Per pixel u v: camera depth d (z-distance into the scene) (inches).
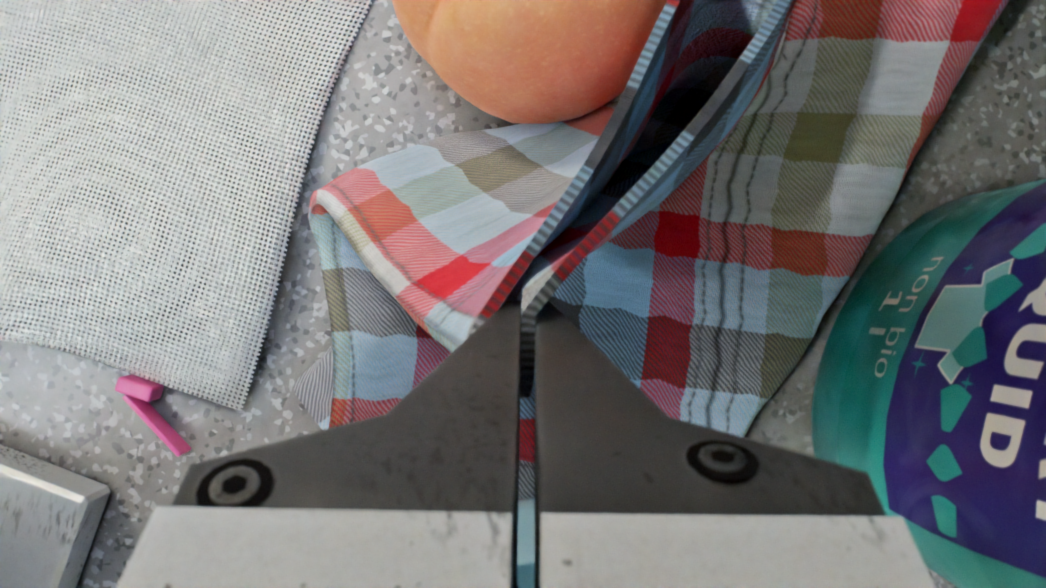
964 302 7.03
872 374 8.16
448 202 7.53
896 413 7.49
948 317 7.14
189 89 9.61
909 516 7.26
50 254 9.66
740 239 9.28
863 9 8.16
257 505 3.20
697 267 9.21
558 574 2.83
